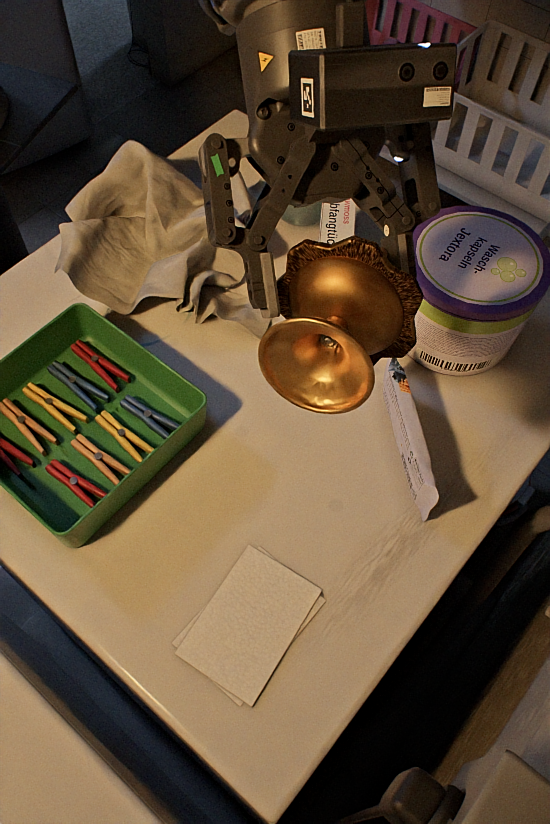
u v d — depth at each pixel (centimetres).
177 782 127.2
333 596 59.4
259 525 62.7
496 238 66.1
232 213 39.3
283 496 64.1
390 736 131.7
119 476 64.6
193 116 248.2
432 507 59.6
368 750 130.4
